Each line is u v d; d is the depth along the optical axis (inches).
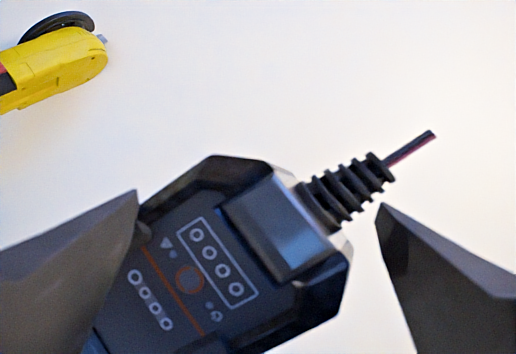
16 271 2.39
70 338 2.99
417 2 13.67
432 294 3.32
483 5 14.03
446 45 13.97
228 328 4.00
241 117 13.28
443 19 13.86
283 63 13.28
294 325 3.75
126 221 4.04
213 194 4.26
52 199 12.72
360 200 4.27
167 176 13.15
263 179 4.11
